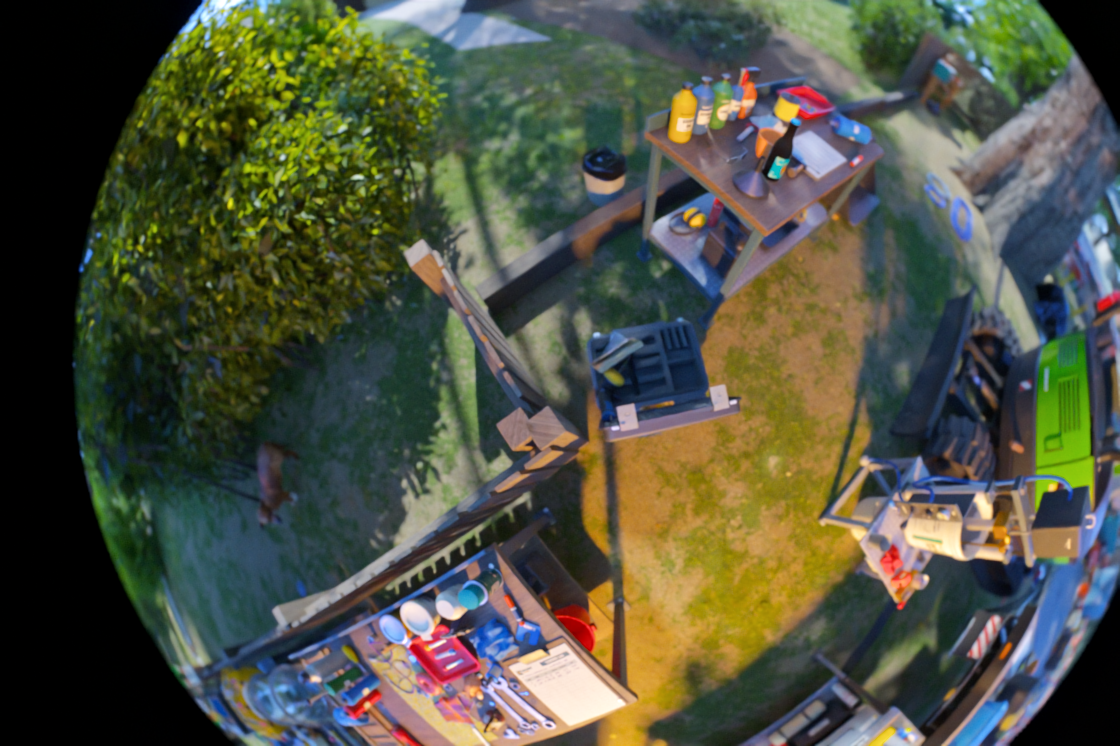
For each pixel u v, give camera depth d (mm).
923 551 977
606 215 1728
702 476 1521
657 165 1206
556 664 660
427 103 1340
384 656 612
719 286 1537
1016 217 1708
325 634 1062
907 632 1141
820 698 882
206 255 543
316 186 856
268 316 934
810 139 1091
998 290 1956
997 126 2659
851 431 1573
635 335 1426
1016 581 742
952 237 2084
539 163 2077
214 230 590
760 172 913
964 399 1353
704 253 1527
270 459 1221
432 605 678
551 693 623
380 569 738
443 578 683
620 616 1182
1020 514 439
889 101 2586
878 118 2635
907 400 1608
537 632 693
